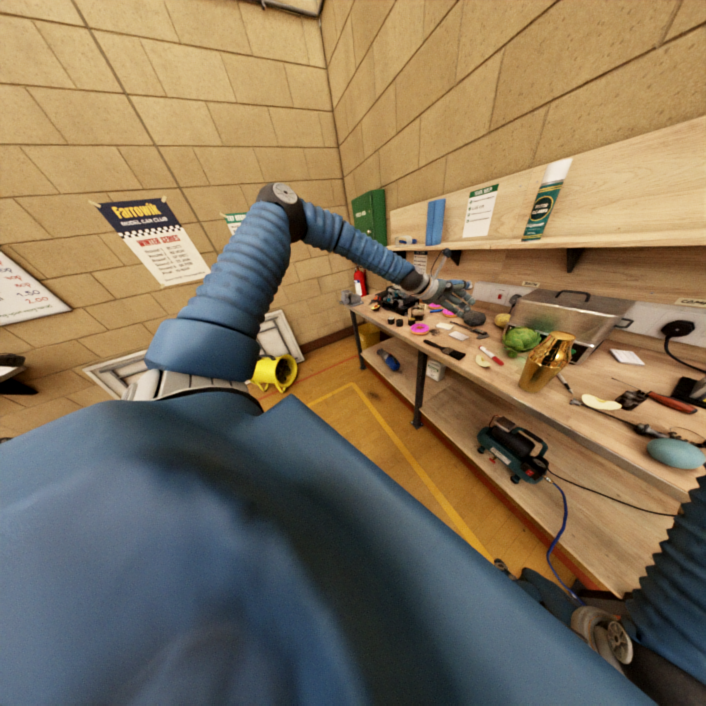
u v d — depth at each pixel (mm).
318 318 2457
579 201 647
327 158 1716
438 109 916
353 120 1426
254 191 1578
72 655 53
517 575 775
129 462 68
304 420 186
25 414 1529
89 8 953
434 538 103
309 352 2615
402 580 89
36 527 57
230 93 1286
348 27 1155
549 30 578
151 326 1660
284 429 180
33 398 1509
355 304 1507
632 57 491
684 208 501
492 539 870
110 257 1364
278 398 1912
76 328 1445
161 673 56
